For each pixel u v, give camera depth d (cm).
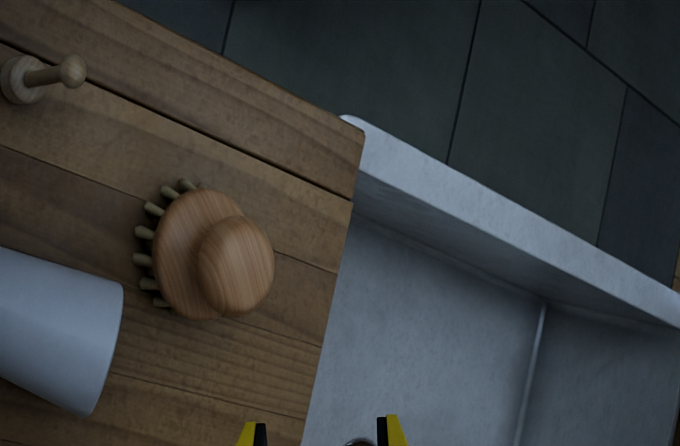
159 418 51.1
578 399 104.5
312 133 56.1
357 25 168.1
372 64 171.2
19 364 40.7
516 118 198.2
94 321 41.8
